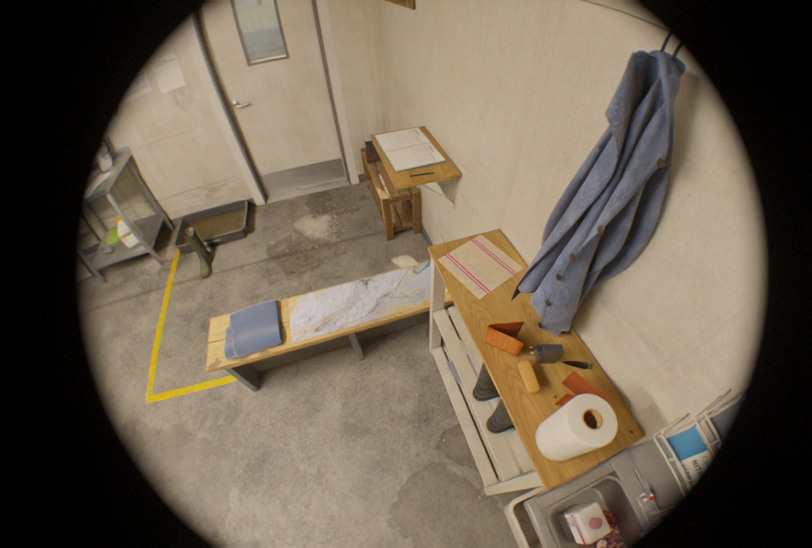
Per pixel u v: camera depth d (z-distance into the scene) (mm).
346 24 2126
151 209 2609
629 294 733
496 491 1225
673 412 659
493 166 1226
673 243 582
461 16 1104
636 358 753
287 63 2270
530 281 845
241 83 2252
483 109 1173
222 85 2207
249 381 1705
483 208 1416
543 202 980
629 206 568
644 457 762
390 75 2347
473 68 1148
